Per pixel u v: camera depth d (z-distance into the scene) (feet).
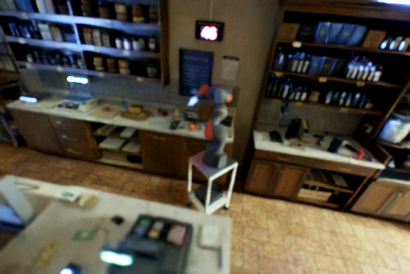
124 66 7.699
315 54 6.814
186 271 3.203
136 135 8.403
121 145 8.874
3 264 3.079
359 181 7.202
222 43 7.190
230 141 7.104
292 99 7.165
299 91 6.965
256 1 6.342
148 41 7.587
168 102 8.881
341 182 7.687
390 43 5.808
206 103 8.570
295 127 7.360
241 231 6.941
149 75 7.714
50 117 8.088
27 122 8.486
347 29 5.804
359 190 7.396
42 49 8.578
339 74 6.430
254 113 8.327
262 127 8.165
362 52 6.538
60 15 6.901
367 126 7.344
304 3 5.313
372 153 7.040
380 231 7.411
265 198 8.392
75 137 8.456
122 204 4.238
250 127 8.844
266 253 6.333
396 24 5.997
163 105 8.960
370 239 7.085
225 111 5.849
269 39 6.852
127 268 2.695
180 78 8.123
